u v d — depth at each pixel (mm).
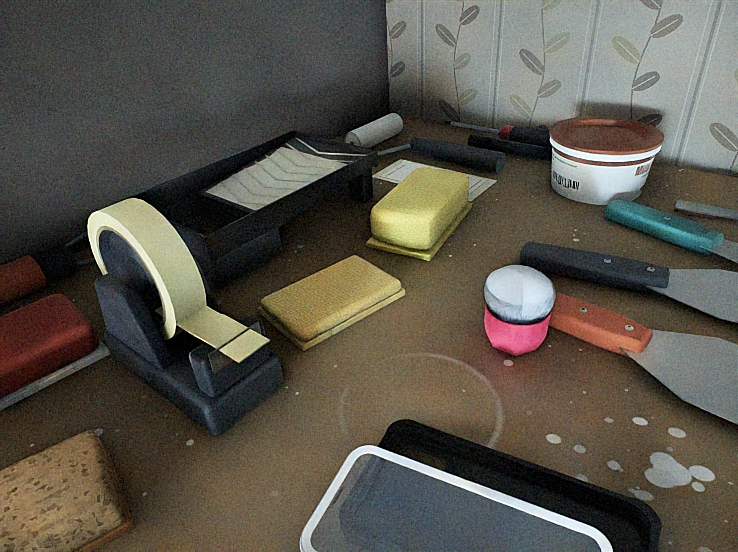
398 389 386
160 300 375
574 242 541
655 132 600
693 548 281
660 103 681
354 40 834
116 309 370
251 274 524
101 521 293
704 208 572
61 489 297
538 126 796
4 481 303
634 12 653
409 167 720
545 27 726
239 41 677
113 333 402
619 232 552
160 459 347
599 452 333
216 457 346
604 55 696
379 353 419
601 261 477
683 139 683
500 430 351
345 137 775
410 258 533
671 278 464
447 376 394
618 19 667
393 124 806
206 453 349
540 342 400
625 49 678
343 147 651
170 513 314
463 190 576
